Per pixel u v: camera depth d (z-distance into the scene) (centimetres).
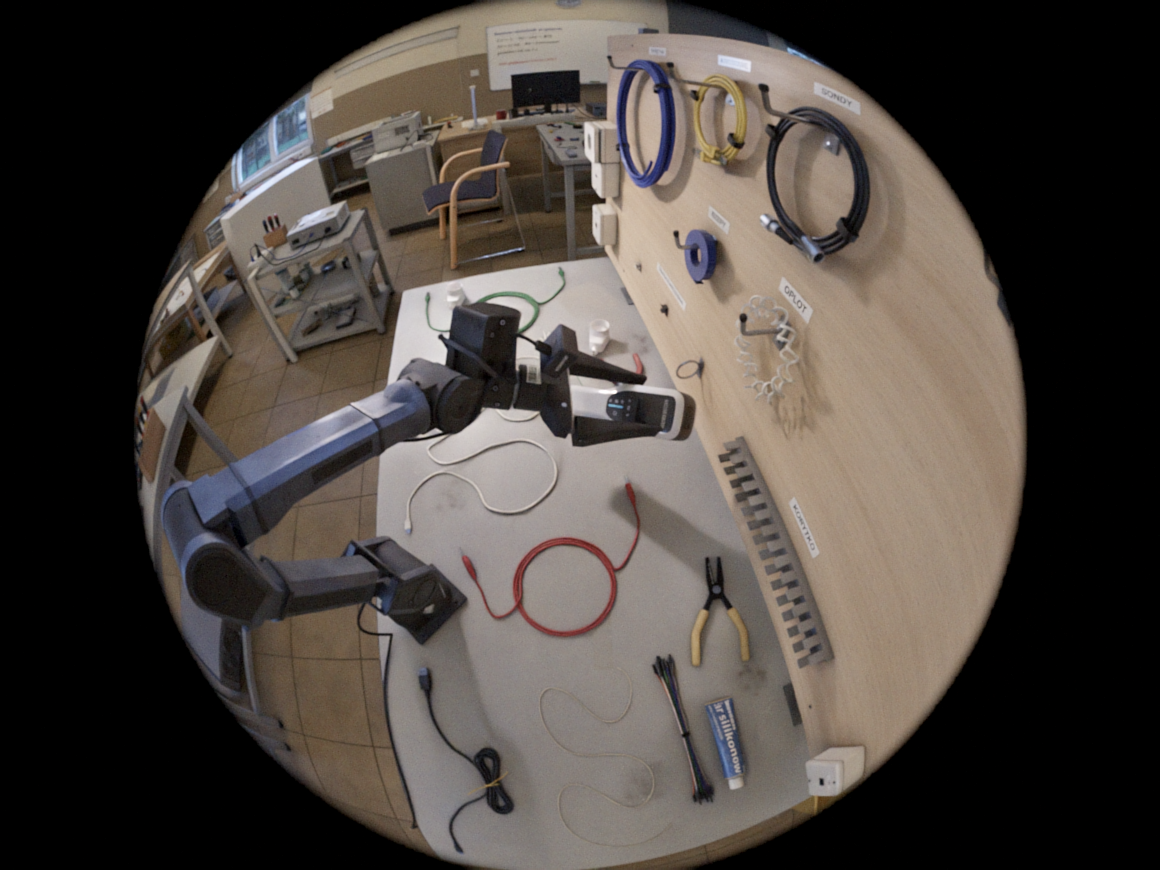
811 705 37.4
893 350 23.7
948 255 15.4
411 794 36.5
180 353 202.8
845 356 29.4
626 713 45.5
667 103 41.4
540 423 73.3
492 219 290.6
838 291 28.2
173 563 121.9
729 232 42.7
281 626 117.0
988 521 15.2
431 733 43.1
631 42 46.1
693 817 34.9
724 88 30.2
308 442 26.4
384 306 214.0
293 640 114.5
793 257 32.9
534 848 32.2
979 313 14.1
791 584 41.9
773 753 39.7
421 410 34.8
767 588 49.0
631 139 63.2
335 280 189.9
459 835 32.6
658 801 37.3
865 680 27.9
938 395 19.9
